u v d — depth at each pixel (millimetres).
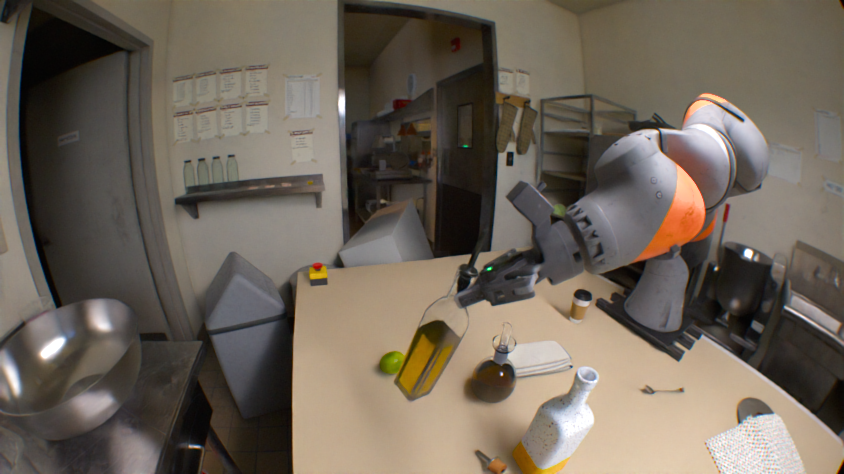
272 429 1228
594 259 280
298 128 1678
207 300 1224
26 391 241
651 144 235
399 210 2297
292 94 1605
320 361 708
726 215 849
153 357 520
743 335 635
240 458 1026
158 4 1046
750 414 189
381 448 458
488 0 1642
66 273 1205
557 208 1978
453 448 446
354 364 699
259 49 1469
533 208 304
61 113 951
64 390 332
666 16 977
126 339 485
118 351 470
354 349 757
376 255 1687
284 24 1451
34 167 957
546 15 1755
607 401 467
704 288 995
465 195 2782
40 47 897
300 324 870
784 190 466
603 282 1021
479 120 2367
